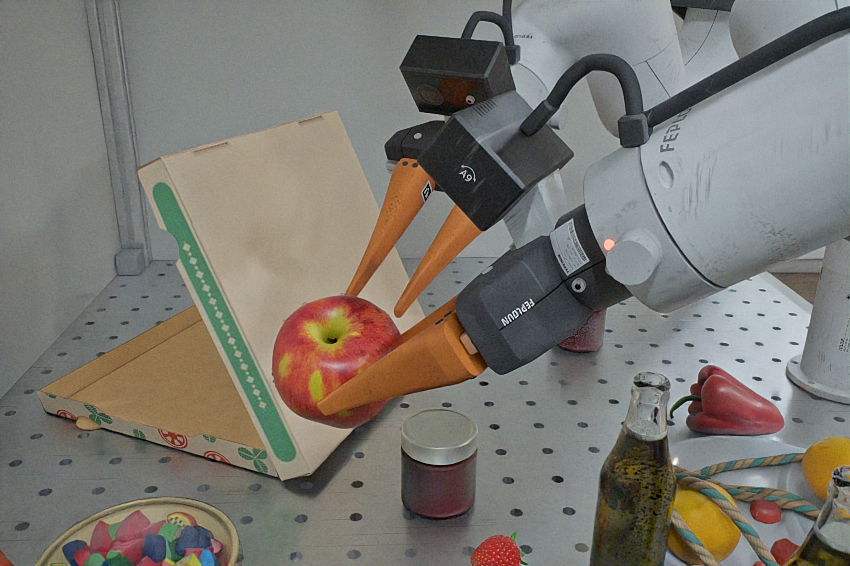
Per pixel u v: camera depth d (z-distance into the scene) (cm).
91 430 84.0
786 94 26.3
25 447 80.7
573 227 33.4
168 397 90.6
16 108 94.6
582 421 86.9
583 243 32.8
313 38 124.0
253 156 79.1
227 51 124.0
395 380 36.8
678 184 28.7
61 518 70.1
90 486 74.6
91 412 83.1
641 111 30.7
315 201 86.6
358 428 85.4
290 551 66.3
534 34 58.3
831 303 90.7
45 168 102.4
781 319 114.9
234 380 72.8
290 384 42.9
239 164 76.8
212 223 71.2
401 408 89.2
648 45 55.2
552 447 81.9
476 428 70.0
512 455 80.4
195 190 70.4
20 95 95.6
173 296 120.6
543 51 57.7
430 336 33.5
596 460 79.7
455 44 49.8
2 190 90.9
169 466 77.9
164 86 125.5
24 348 96.0
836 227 27.2
